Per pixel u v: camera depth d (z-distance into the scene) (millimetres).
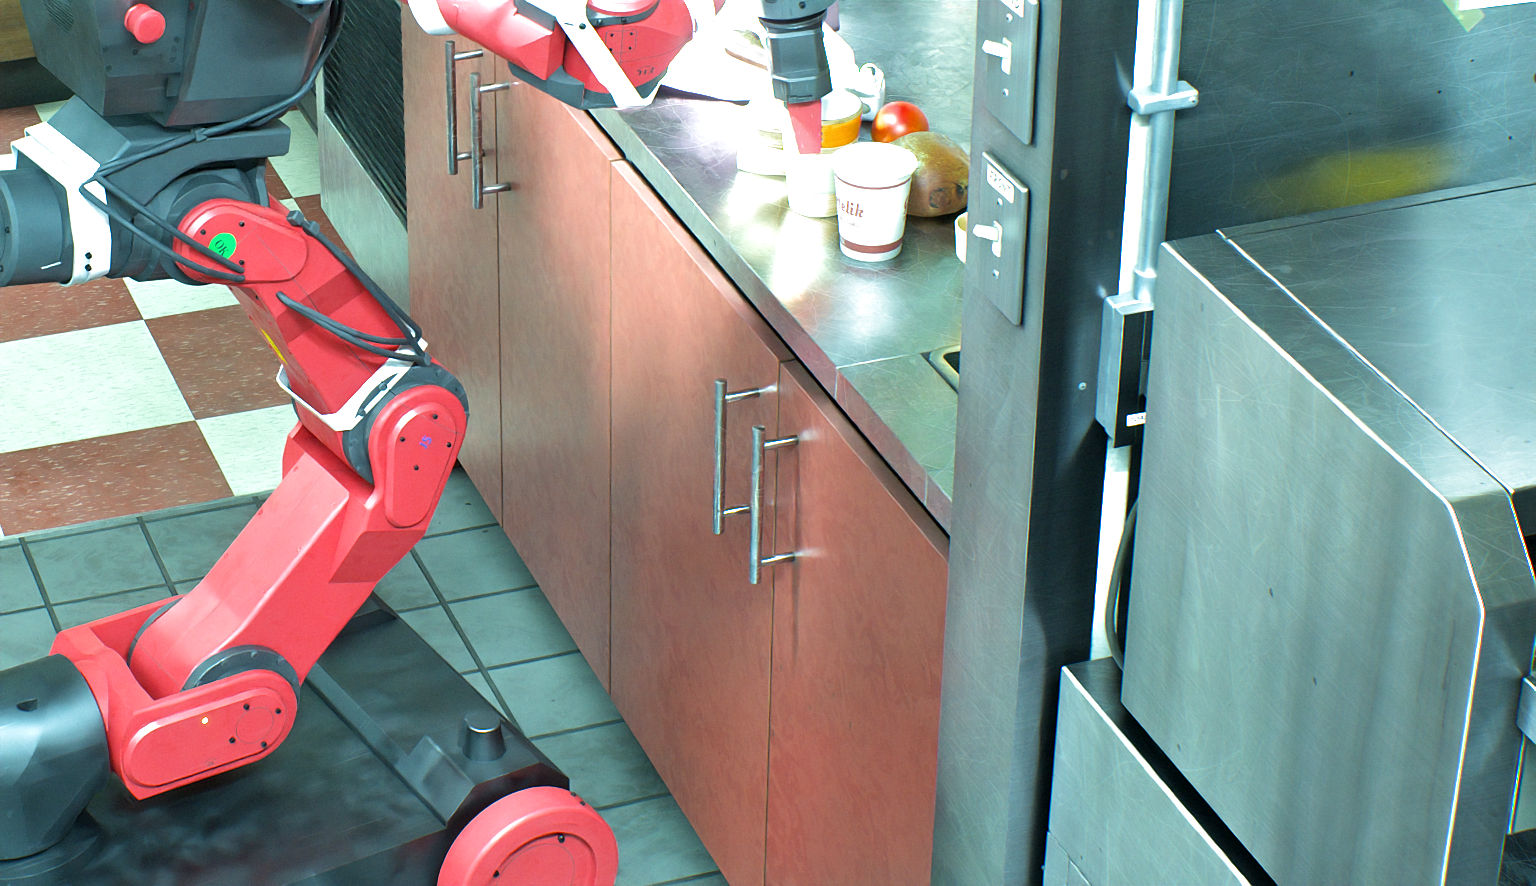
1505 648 2121
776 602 3371
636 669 3844
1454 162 2619
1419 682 2187
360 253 4888
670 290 3533
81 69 3328
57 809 3616
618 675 3913
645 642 3797
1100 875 2685
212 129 3380
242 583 3706
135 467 4693
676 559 3649
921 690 3043
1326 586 2288
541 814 3651
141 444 4747
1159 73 2490
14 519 4585
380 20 4670
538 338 4010
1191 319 2419
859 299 3202
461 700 3850
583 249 3792
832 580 3215
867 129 3521
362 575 3714
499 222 4090
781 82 3258
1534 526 2152
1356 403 2236
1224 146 2552
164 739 3618
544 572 4138
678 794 3767
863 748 3203
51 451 4738
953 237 3305
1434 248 2422
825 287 3225
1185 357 2437
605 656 3951
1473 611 2111
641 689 3838
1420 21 2554
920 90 3599
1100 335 2593
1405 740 2215
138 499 4620
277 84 3364
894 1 3805
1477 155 2623
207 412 4818
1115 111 2509
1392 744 2232
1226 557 2422
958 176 3333
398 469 3626
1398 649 2207
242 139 3415
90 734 3607
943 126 3521
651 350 3621
